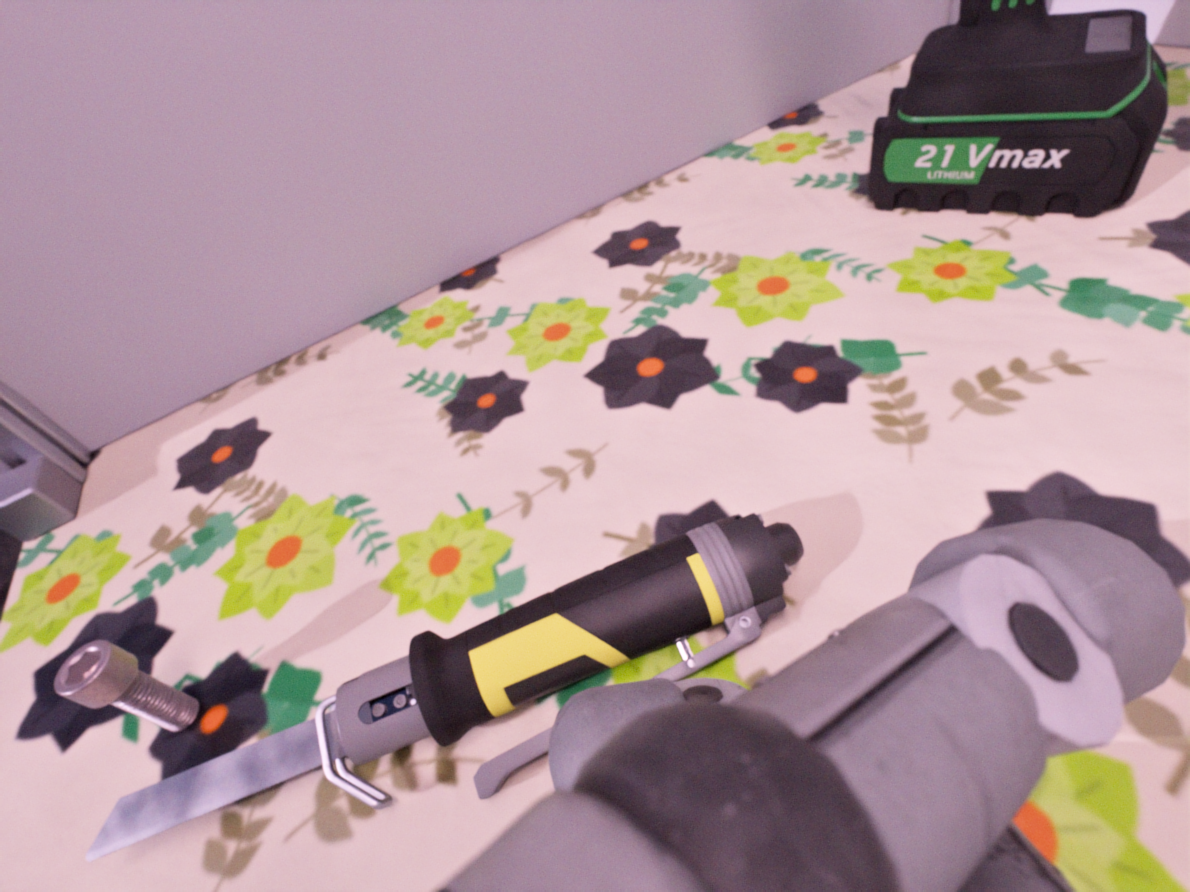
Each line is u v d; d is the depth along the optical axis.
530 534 0.242
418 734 0.179
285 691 0.219
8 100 0.263
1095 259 0.271
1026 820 0.147
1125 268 0.263
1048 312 0.256
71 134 0.278
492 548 0.241
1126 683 0.067
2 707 0.246
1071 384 0.229
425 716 0.174
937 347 0.258
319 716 0.183
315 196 0.338
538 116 0.369
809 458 0.234
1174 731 0.151
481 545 0.244
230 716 0.218
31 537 0.314
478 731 0.193
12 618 0.280
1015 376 0.238
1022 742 0.054
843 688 0.053
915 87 0.295
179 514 0.303
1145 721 0.154
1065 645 0.062
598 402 0.285
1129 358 0.231
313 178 0.333
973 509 0.204
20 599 0.288
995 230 0.302
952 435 0.226
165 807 0.181
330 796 0.190
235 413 0.353
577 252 0.387
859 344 0.270
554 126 0.377
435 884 0.167
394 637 0.224
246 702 0.220
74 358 0.329
